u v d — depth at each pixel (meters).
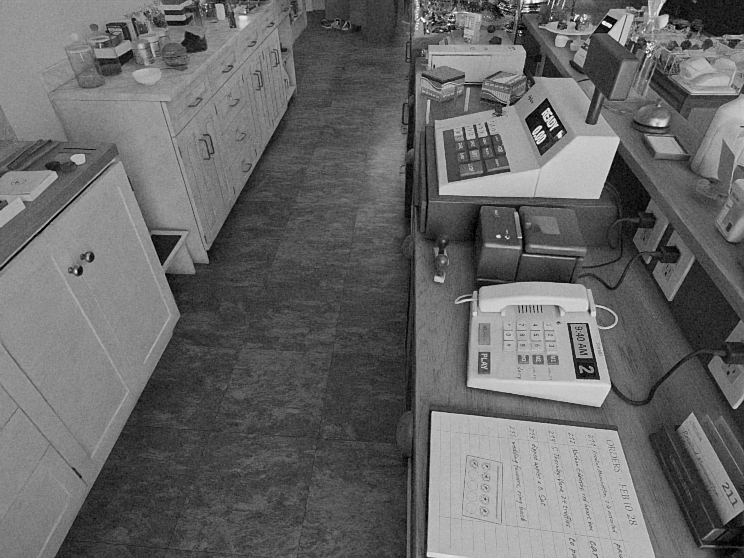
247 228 2.765
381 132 3.768
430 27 3.258
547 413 0.737
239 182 2.886
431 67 1.855
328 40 5.922
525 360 0.758
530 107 1.157
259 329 2.143
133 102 1.964
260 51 3.185
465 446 0.677
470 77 1.851
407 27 6.359
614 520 0.596
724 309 0.754
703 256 0.762
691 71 3.022
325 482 1.596
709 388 0.767
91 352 1.470
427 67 1.890
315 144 3.620
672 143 1.028
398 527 1.482
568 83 1.157
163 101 1.961
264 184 3.160
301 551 1.434
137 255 1.705
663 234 0.937
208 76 2.370
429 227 1.064
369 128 3.832
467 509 0.609
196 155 2.276
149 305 1.802
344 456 1.667
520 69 1.822
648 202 1.000
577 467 0.650
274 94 3.591
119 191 1.579
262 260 2.531
